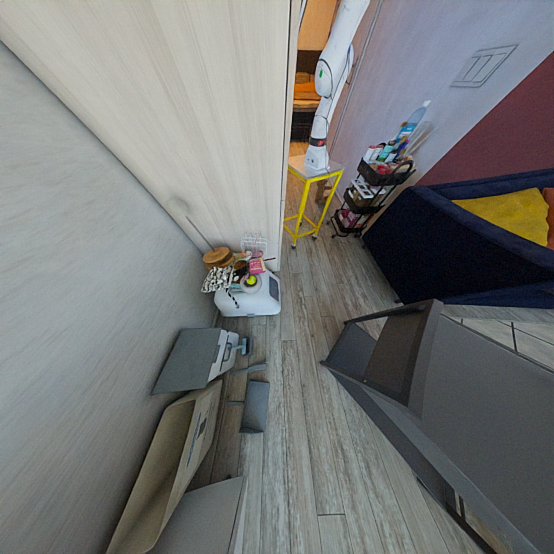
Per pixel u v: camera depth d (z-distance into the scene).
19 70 0.363
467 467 0.375
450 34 1.123
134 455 0.550
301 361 0.956
